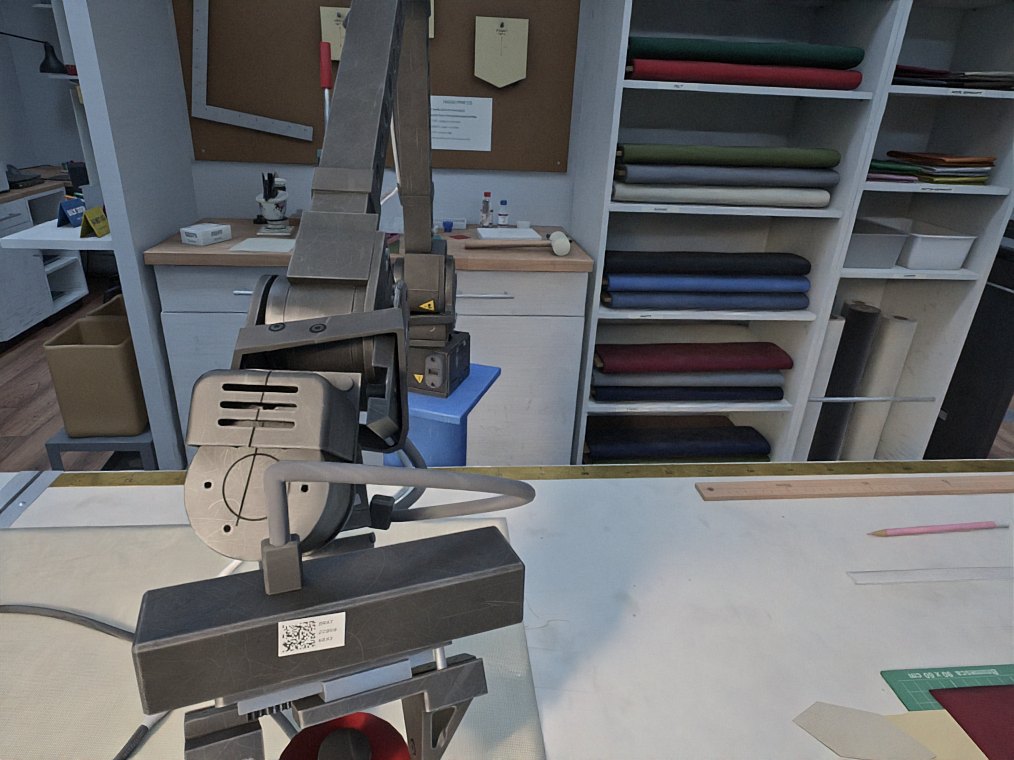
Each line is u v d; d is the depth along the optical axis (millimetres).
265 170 2081
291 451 256
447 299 796
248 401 252
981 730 449
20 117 4160
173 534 610
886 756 431
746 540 641
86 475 695
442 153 2095
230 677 197
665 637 521
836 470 770
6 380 2982
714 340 2260
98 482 684
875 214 2317
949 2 1937
